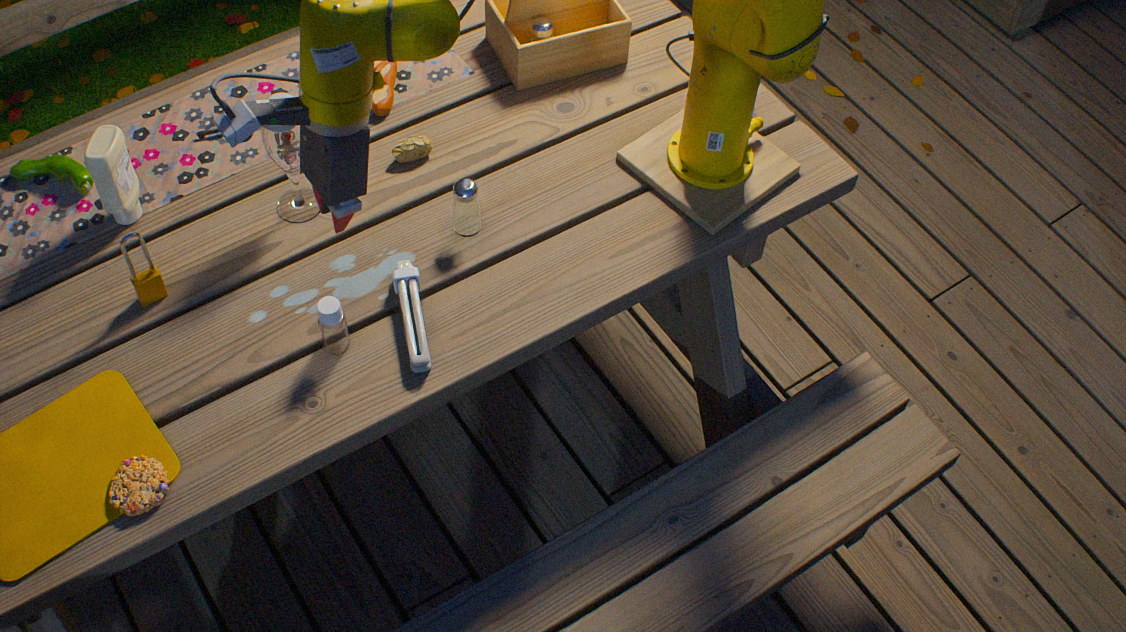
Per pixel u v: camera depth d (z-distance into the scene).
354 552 2.017
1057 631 1.948
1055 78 2.909
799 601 1.984
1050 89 2.878
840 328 2.361
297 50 1.734
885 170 2.655
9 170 1.566
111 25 2.913
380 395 1.353
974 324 2.380
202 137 1.606
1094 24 3.077
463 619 1.493
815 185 1.590
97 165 1.384
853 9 3.039
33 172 1.534
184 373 1.361
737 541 1.576
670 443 2.179
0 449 1.278
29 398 1.329
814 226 2.535
